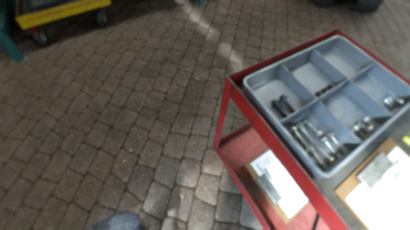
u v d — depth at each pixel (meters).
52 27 1.408
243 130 0.819
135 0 1.642
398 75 0.516
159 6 1.596
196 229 0.734
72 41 1.321
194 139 0.943
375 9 1.585
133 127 0.967
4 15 1.175
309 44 0.589
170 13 1.541
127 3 1.612
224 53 1.293
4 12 1.194
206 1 1.664
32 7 1.138
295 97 0.504
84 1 1.207
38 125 0.953
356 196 0.369
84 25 1.427
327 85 0.523
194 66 1.222
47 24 1.427
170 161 0.879
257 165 0.735
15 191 0.777
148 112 1.018
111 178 0.827
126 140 0.927
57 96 1.056
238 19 1.532
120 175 0.836
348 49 0.586
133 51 1.282
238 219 0.757
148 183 0.822
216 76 1.175
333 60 0.592
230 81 0.469
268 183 0.692
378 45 1.424
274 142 0.403
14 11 1.449
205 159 0.889
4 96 1.050
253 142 0.794
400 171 0.399
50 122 0.965
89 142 0.914
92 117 0.990
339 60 0.593
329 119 0.443
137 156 0.888
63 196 0.777
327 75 0.546
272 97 0.501
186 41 1.349
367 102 0.474
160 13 1.538
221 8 1.608
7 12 1.222
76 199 0.774
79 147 0.902
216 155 0.901
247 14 1.572
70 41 1.321
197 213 0.765
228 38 1.384
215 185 0.827
